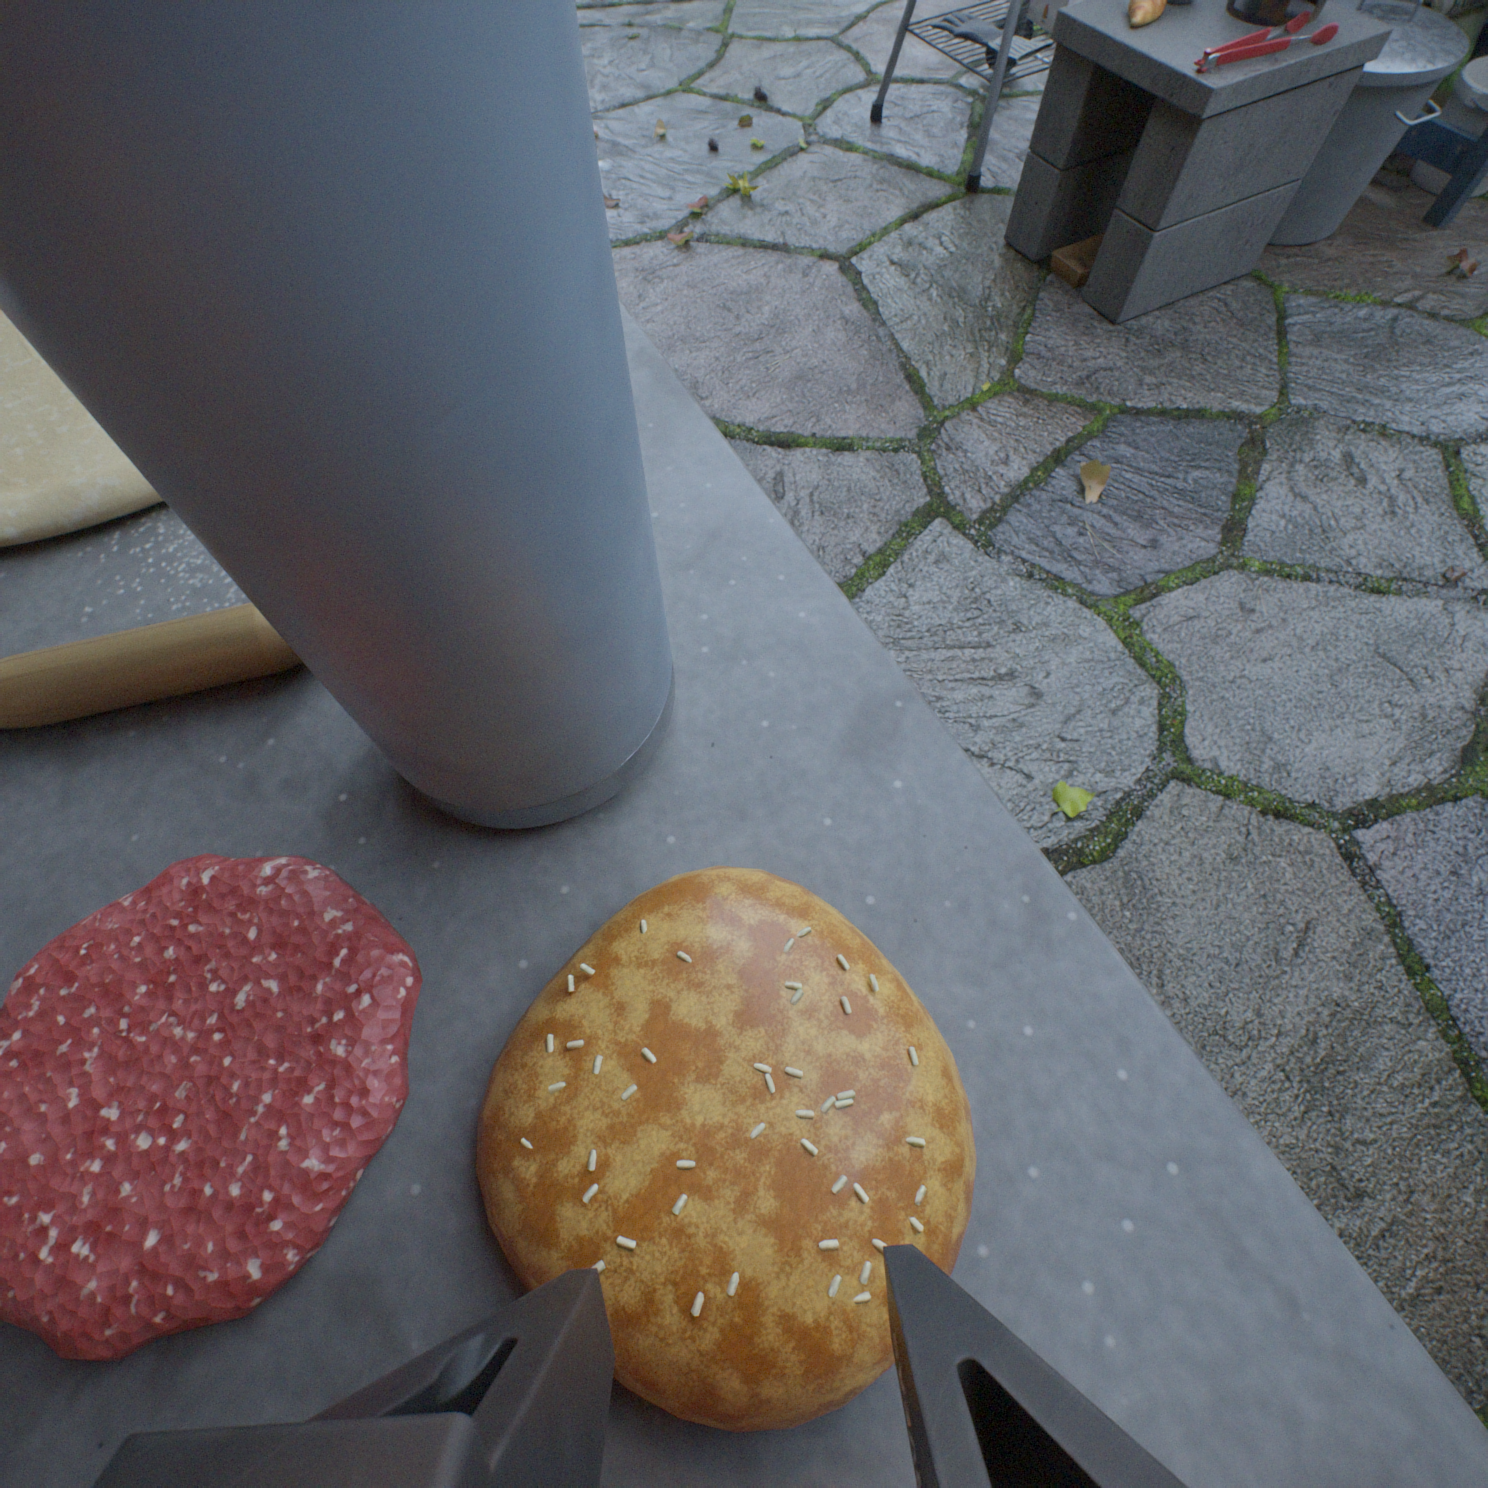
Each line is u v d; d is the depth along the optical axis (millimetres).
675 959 155
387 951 174
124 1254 146
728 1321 126
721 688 220
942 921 184
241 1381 148
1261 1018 1003
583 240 99
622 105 2376
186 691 222
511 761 163
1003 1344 89
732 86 2406
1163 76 1400
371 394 89
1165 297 1716
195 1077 162
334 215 74
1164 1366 142
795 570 241
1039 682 1274
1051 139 1671
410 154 74
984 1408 89
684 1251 130
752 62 2480
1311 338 1662
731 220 2024
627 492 135
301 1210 148
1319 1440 136
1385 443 1496
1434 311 1687
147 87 63
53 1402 147
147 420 91
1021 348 1692
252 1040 165
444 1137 167
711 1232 130
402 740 157
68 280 76
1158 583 1354
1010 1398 84
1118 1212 154
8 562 261
